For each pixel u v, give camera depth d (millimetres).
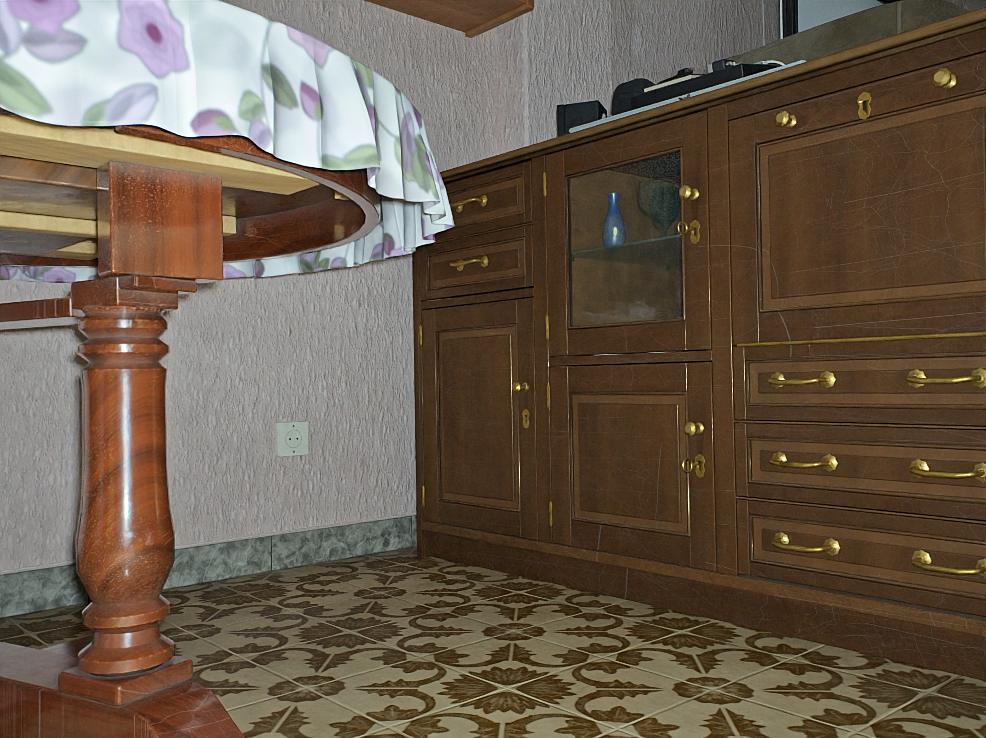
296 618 1657
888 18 1800
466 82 2516
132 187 928
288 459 2125
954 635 1298
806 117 1434
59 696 975
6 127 813
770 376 1485
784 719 1135
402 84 2370
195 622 1645
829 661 1360
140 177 933
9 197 1011
